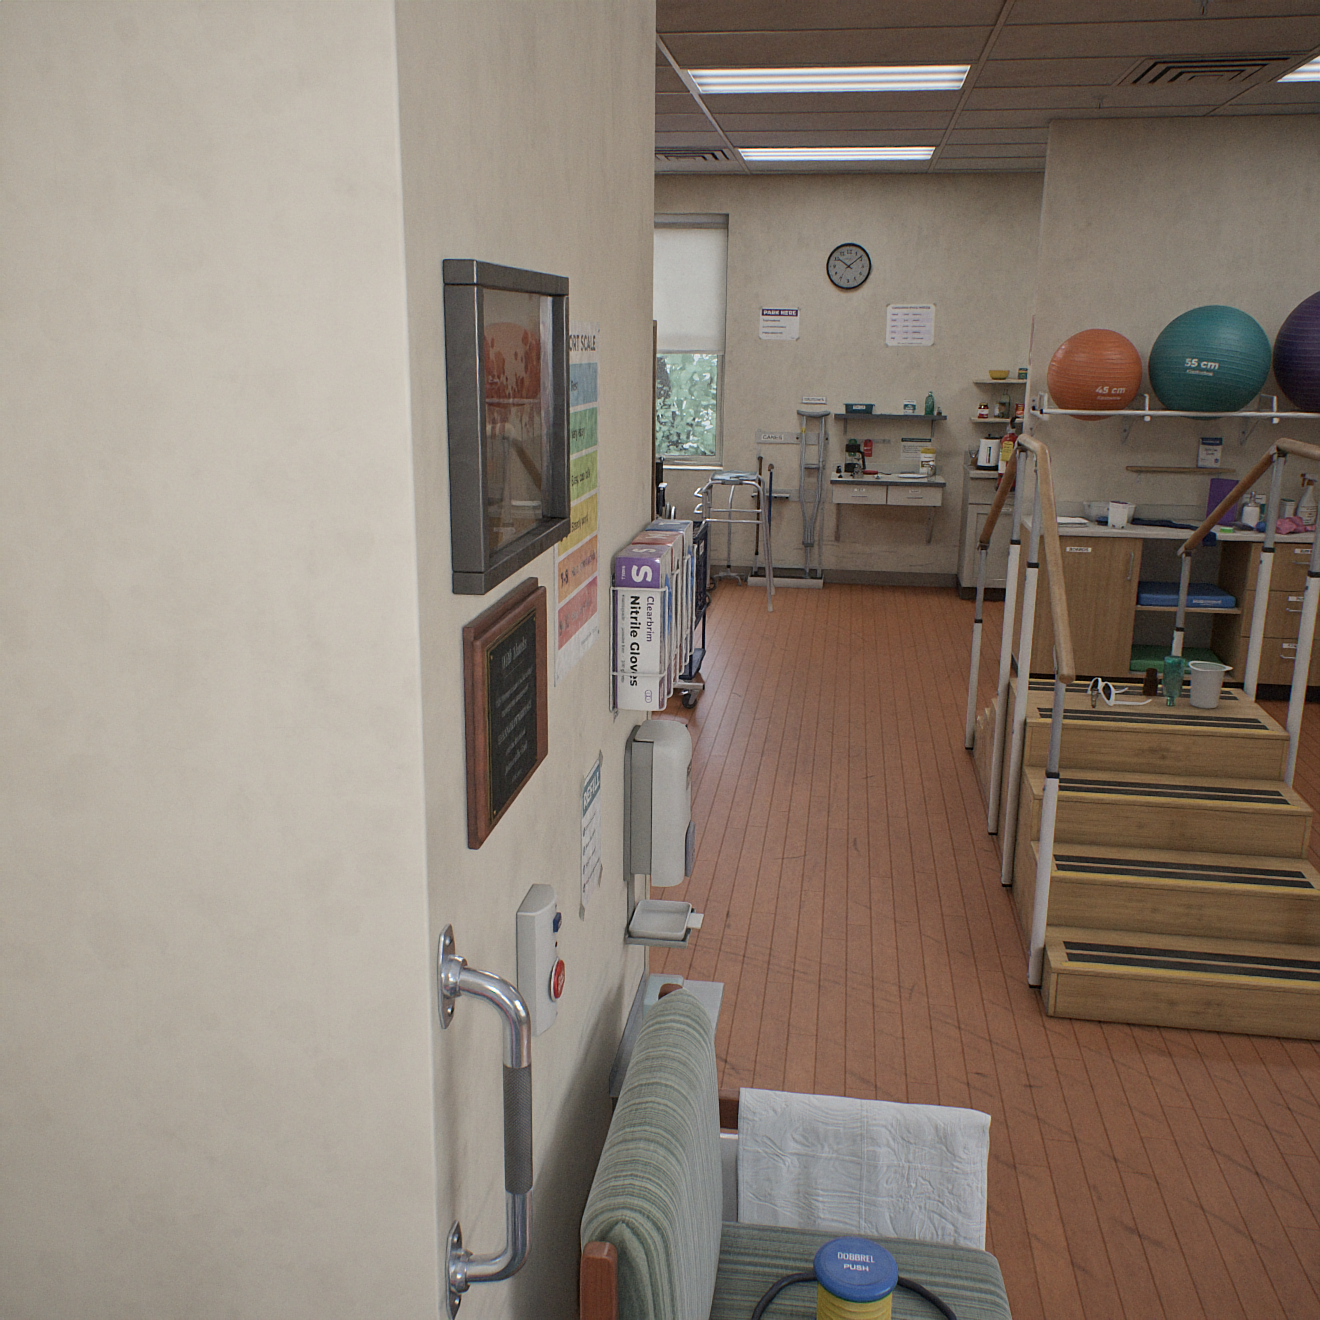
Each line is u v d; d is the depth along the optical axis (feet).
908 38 15.786
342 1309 4.020
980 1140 6.587
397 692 3.506
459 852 3.937
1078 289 22.291
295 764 3.600
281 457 3.392
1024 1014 11.820
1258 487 22.664
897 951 12.964
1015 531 14.923
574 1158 6.051
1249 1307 8.374
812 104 20.422
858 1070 10.885
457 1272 4.028
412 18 3.217
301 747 3.585
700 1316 5.554
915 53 16.623
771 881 14.551
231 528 3.458
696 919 7.336
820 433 30.823
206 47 3.169
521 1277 5.069
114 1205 4.043
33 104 3.261
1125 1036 11.490
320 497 3.404
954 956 12.882
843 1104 6.645
